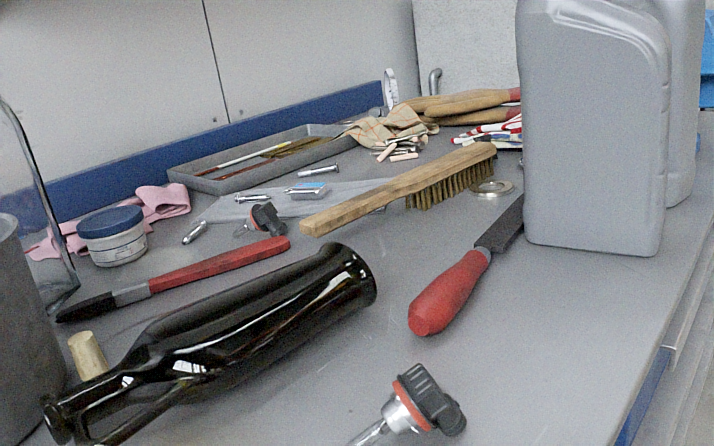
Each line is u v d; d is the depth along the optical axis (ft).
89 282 1.626
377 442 0.847
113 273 1.667
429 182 1.756
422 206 1.779
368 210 1.605
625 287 1.163
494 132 2.381
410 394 0.801
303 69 3.436
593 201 1.272
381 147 2.500
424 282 1.325
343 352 1.096
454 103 2.798
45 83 2.262
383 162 2.434
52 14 2.233
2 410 0.899
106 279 1.629
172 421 0.960
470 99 2.867
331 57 3.613
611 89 1.148
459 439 0.827
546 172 1.313
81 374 1.108
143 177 2.571
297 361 1.088
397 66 4.179
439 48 3.984
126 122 2.588
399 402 0.804
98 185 2.402
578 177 1.270
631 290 1.148
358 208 1.573
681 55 1.340
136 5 2.526
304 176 2.407
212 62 2.913
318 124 3.143
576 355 0.974
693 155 1.516
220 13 2.900
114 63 2.492
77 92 2.379
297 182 2.332
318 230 1.476
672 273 1.185
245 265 1.570
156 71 2.667
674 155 1.446
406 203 1.828
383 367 1.030
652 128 1.136
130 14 2.511
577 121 1.218
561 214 1.333
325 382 1.011
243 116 3.132
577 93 1.193
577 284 1.207
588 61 1.151
